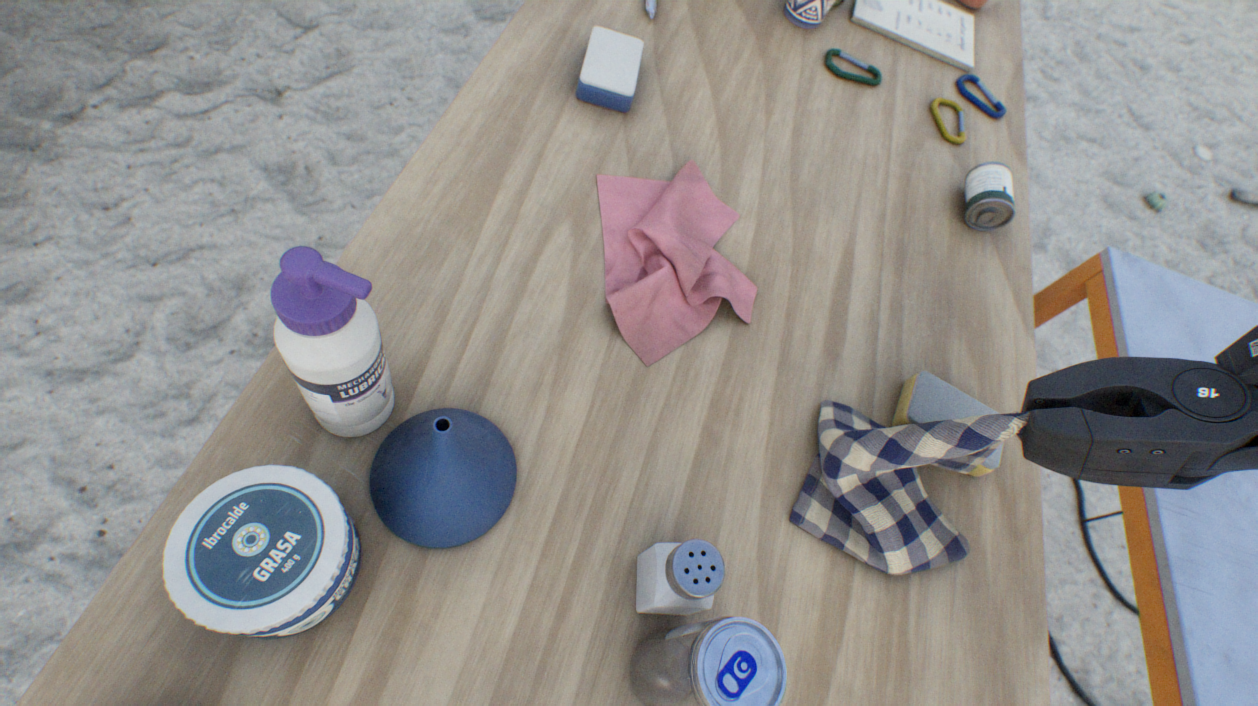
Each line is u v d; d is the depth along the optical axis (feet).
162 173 4.630
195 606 1.207
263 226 4.633
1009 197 2.594
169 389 3.964
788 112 2.781
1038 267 6.563
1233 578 2.186
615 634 1.630
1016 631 1.908
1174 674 2.030
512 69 2.484
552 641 1.586
